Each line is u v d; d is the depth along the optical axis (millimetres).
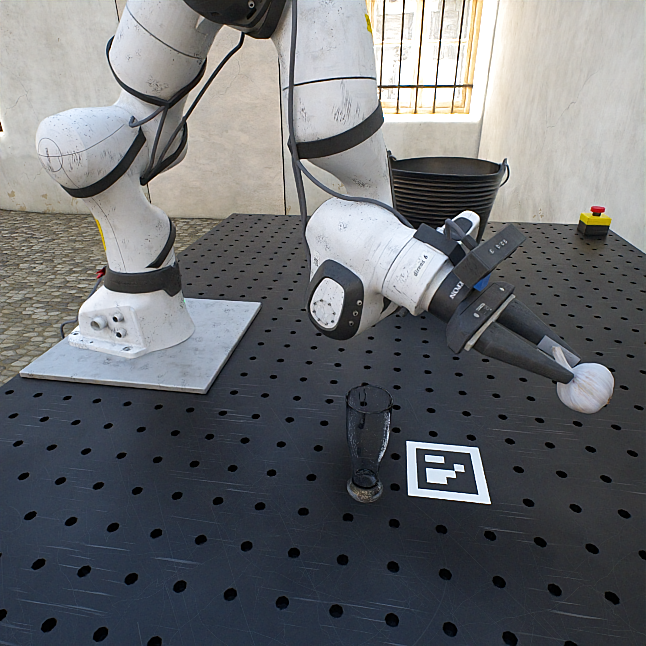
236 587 438
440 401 693
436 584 439
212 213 4853
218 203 4795
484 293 519
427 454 593
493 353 468
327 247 563
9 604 425
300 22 476
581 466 572
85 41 4297
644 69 1568
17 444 625
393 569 466
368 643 393
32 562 463
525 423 646
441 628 403
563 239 1410
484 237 1437
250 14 479
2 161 5032
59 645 394
